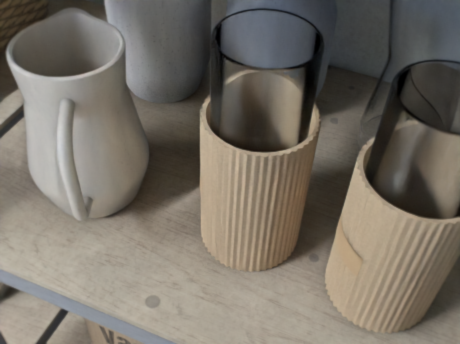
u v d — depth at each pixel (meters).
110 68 0.436
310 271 0.510
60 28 0.490
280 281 0.502
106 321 0.491
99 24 0.481
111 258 0.512
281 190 0.432
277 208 0.448
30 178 0.578
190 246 0.525
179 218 0.548
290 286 0.498
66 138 0.411
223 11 0.762
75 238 0.526
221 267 0.510
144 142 0.529
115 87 0.456
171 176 0.588
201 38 0.618
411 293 0.424
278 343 0.459
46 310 0.913
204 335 0.462
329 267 0.484
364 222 0.399
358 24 0.696
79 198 0.442
